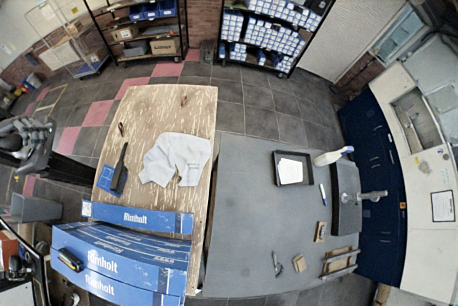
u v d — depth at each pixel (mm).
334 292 1003
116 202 613
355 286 967
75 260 259
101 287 258
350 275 1043
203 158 665
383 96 722
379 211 849
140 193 626
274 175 629
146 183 638
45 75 2089
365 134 1138
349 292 955
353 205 524
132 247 368
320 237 525
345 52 1214
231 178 634
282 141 1561
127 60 1766
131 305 249
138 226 518
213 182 1176
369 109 1005
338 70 1642
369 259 791
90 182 926
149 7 1045
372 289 866
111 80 1875
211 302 1103
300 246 543
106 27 1129
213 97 762
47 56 1512
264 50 1861
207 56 1751
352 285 984
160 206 612
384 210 779
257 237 565
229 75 1842
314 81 1942
